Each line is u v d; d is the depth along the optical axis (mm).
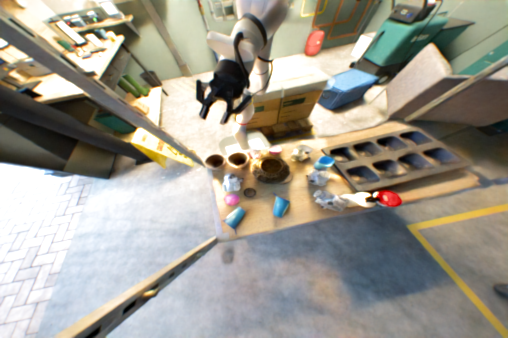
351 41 2671
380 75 1802
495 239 932
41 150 1081
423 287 846
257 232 562
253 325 831
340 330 788
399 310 806
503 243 918
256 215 598
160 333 852
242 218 597
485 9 1423
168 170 1511
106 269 1065
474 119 1057
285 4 252
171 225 1193
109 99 305
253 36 256
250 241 1070
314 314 831
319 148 751
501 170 1166
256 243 1058
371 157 635
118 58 1418
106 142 1166
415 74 1112
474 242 935
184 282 975
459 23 1403
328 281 903
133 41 2032
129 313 195
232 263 1044
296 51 2643
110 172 1548
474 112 1008
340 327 794
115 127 1499
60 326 915
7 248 1229
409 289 847
